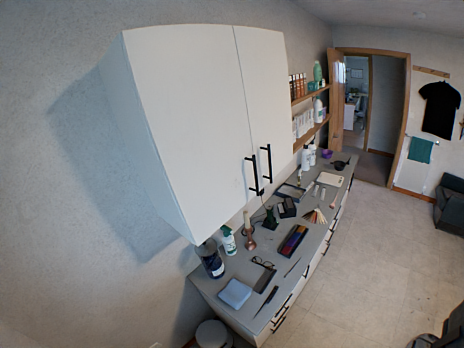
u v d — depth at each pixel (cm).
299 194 136.2
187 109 42.8
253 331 67.5
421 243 139.4
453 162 130.2
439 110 122.5
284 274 89.5
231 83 50.3
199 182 51.8
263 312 74.6
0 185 30.0
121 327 72.8
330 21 156.6
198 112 45.3
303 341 112.2
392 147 288.2
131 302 75.4
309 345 107.5
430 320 69.5
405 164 190.9
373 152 324.8
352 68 506.1
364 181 261.9
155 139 39.1
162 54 33.9
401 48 128.0
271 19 94.4
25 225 37.9
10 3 14.5
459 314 32.6
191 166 48.3
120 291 69.9
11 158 31.9
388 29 126.1
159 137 39.7
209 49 41.6
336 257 172.6
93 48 41.2
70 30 33.3
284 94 72.6
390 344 76.1
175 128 41.9
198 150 48.6
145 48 30.9
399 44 127.0
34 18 22.6
